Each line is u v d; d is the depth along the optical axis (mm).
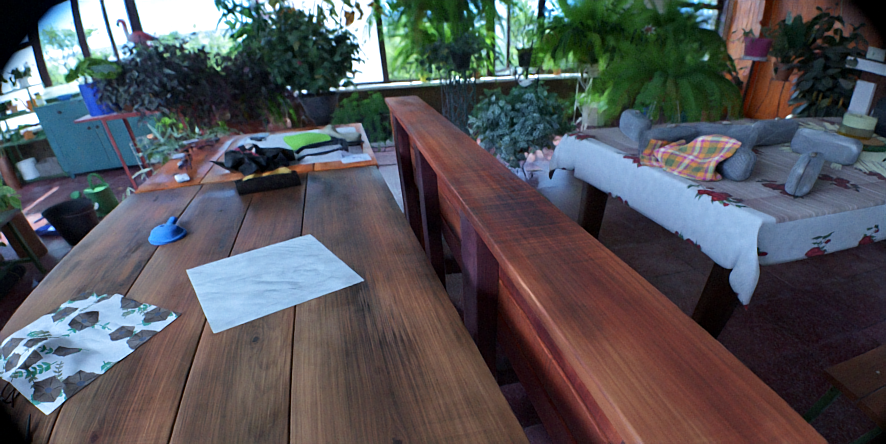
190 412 441
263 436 414
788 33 3176
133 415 433
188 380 485
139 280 696
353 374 495
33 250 2094
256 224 888
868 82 2869
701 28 3130
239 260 748
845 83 3020
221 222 904
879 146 1234
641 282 418
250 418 435
